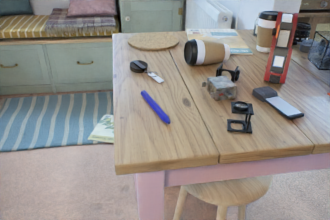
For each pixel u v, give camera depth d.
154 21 2.126
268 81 0.654
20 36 1.912
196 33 0.943
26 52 1.964
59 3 2.269
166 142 0.457
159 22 2.135
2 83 2.061
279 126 0.501
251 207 1.286
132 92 0.599
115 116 0.520
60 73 2.078
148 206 0.521
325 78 0.673
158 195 0.509
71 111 1.936
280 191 1.369
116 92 0.597
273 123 0.508
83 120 1.845
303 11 1.609
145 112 0.533
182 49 0.826
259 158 0.454
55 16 2.061
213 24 1.383
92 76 2.126
